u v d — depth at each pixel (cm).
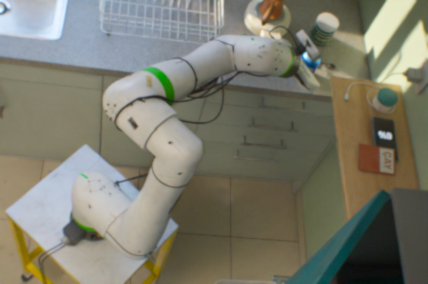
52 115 227.0
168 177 140.3
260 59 162.6
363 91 186.8
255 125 225.7
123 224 160.8
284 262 270.9
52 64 192.3
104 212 164.7
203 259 263.8
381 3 213.4
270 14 196.1
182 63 154.3
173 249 263.4
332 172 244.8
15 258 247.6
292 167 264.2
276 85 205.2
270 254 271.5
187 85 152.9
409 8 191.3
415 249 82.0
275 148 240.0
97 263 181.8
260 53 162.2
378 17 214.8
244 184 287.0
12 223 188.6
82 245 183.6
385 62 205.0
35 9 222.0
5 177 264.4
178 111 224.0
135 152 252.6
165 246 206.3
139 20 207.4
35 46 193.2
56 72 202.7
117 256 184.1
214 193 281.3
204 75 160.7
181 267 260.0
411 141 180.9
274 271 267.7
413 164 176.4
